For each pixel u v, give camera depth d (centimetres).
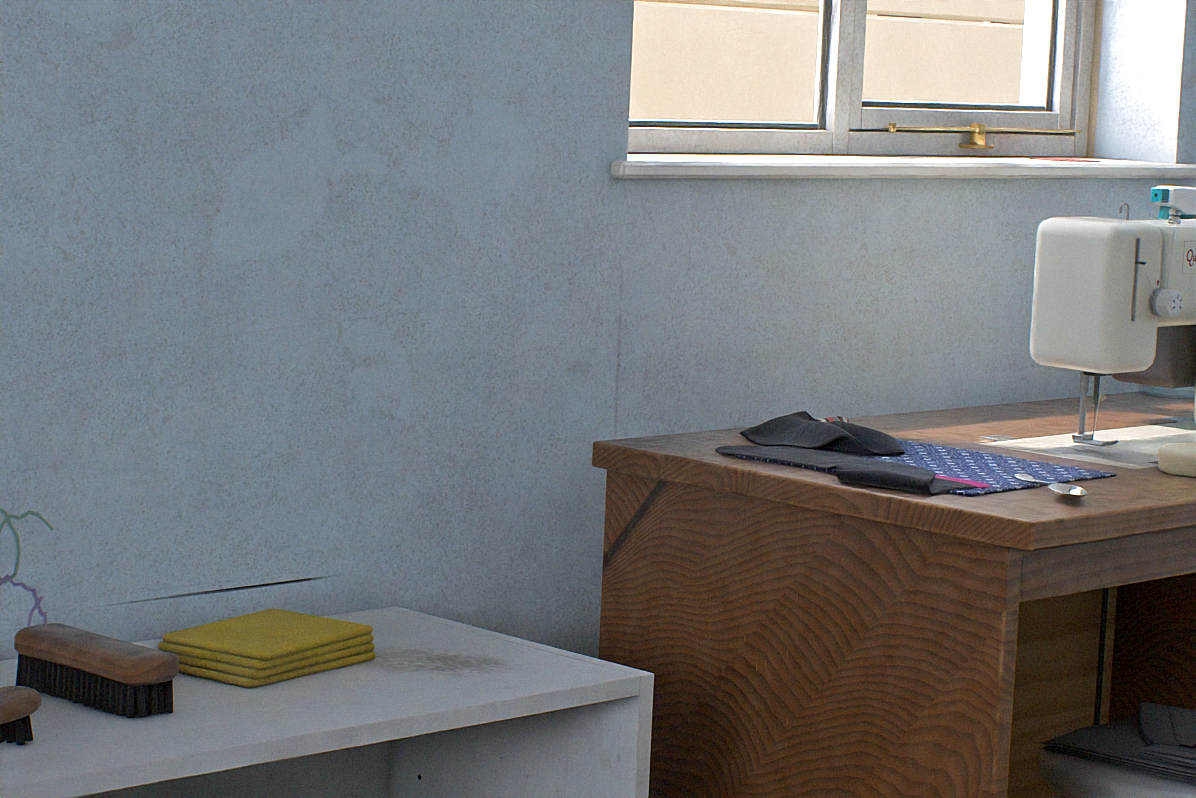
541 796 235.1
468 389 254.9
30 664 211.5
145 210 228.0
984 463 253.4
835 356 289.9
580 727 231.2
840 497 237.1
